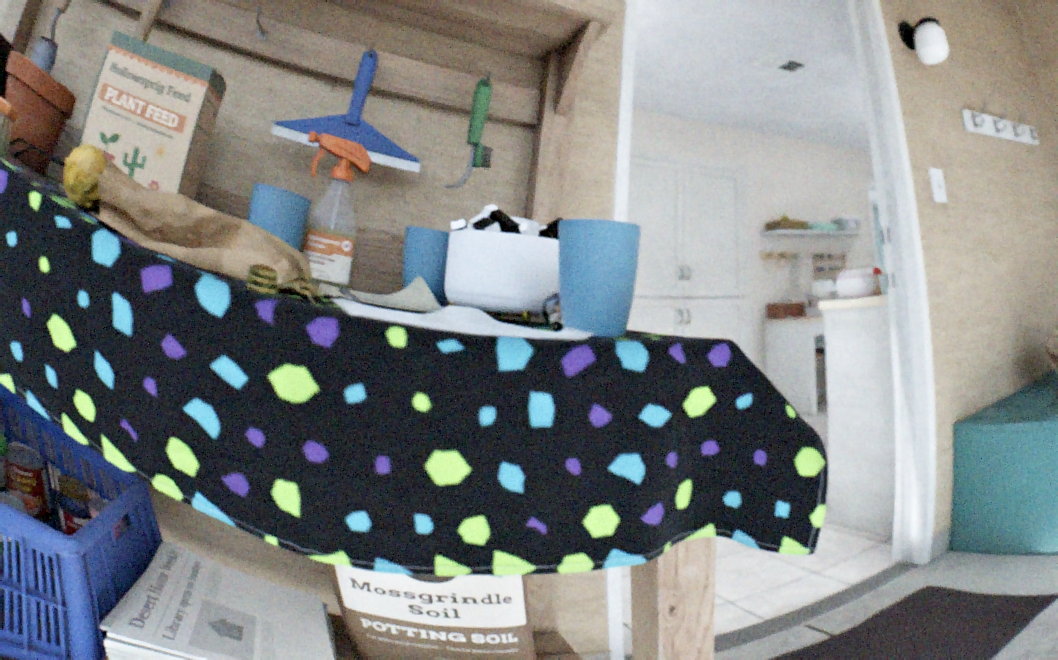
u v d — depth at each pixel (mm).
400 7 881
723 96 3999
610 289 445
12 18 396
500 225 611
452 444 261
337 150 657
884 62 1698
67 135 450
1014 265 1575
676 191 4050
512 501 256
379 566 167
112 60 465
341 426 225
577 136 1027
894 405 1195
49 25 497
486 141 926
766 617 670
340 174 642
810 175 4852
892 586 725
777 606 724
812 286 3905
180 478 124
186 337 199
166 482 112
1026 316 1485
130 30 621
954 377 1195
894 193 1488
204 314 216
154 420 142
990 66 2116
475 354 307
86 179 265
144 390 151
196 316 212
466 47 992
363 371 258
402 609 270
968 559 754
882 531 1082
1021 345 1402
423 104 894
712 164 4346
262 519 145
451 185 782
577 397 323
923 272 1329
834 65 3538
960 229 1503
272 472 176
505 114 939
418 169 773
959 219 1523
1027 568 573
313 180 726
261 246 358
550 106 958
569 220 480
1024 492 801
